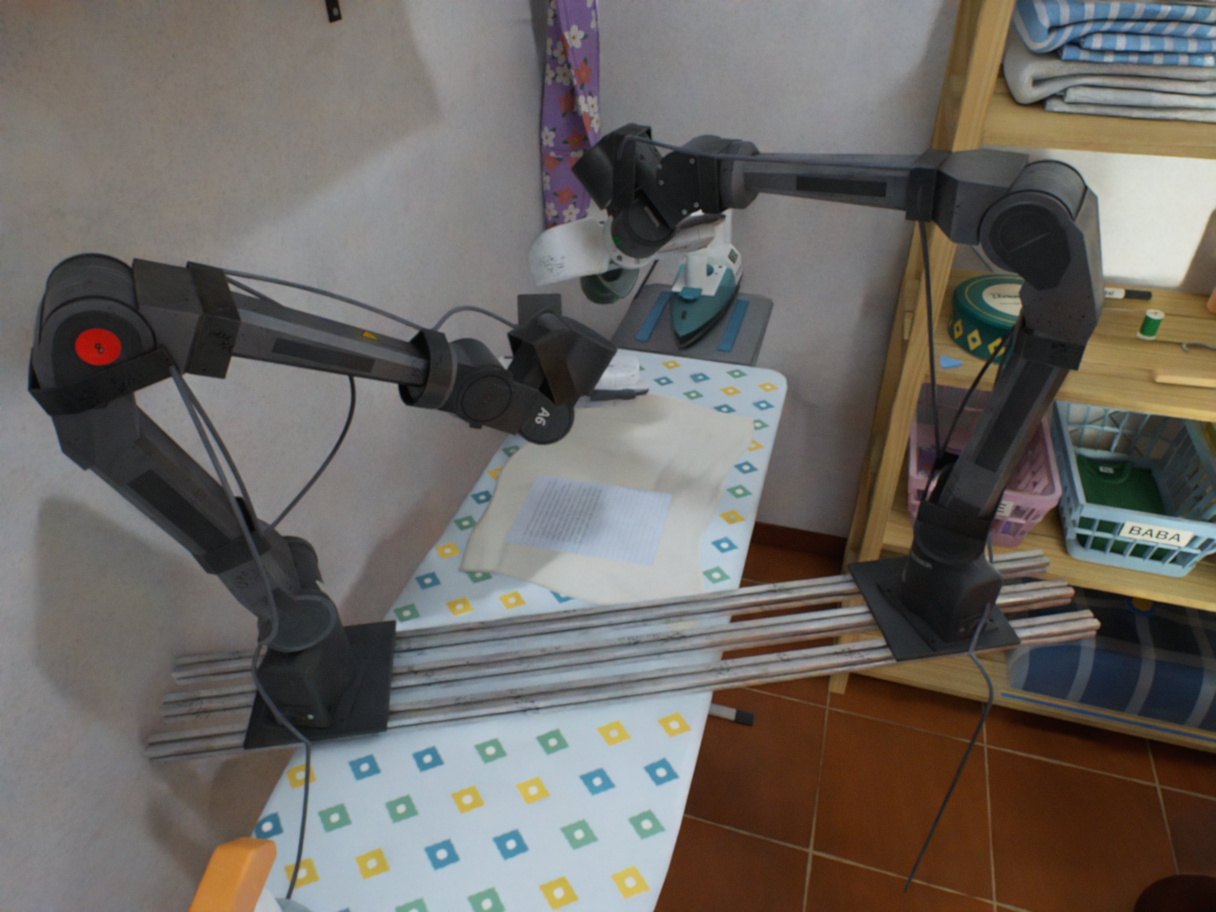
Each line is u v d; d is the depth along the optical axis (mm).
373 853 648
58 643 680
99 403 484
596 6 1317
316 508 1012
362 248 1017
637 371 781
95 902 761
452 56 1152
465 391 629
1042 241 536
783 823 1551
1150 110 1053
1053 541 1478
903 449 1357
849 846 1510
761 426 1099
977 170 560
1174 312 1393
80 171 630
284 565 642
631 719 740
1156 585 1382
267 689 680
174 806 847
